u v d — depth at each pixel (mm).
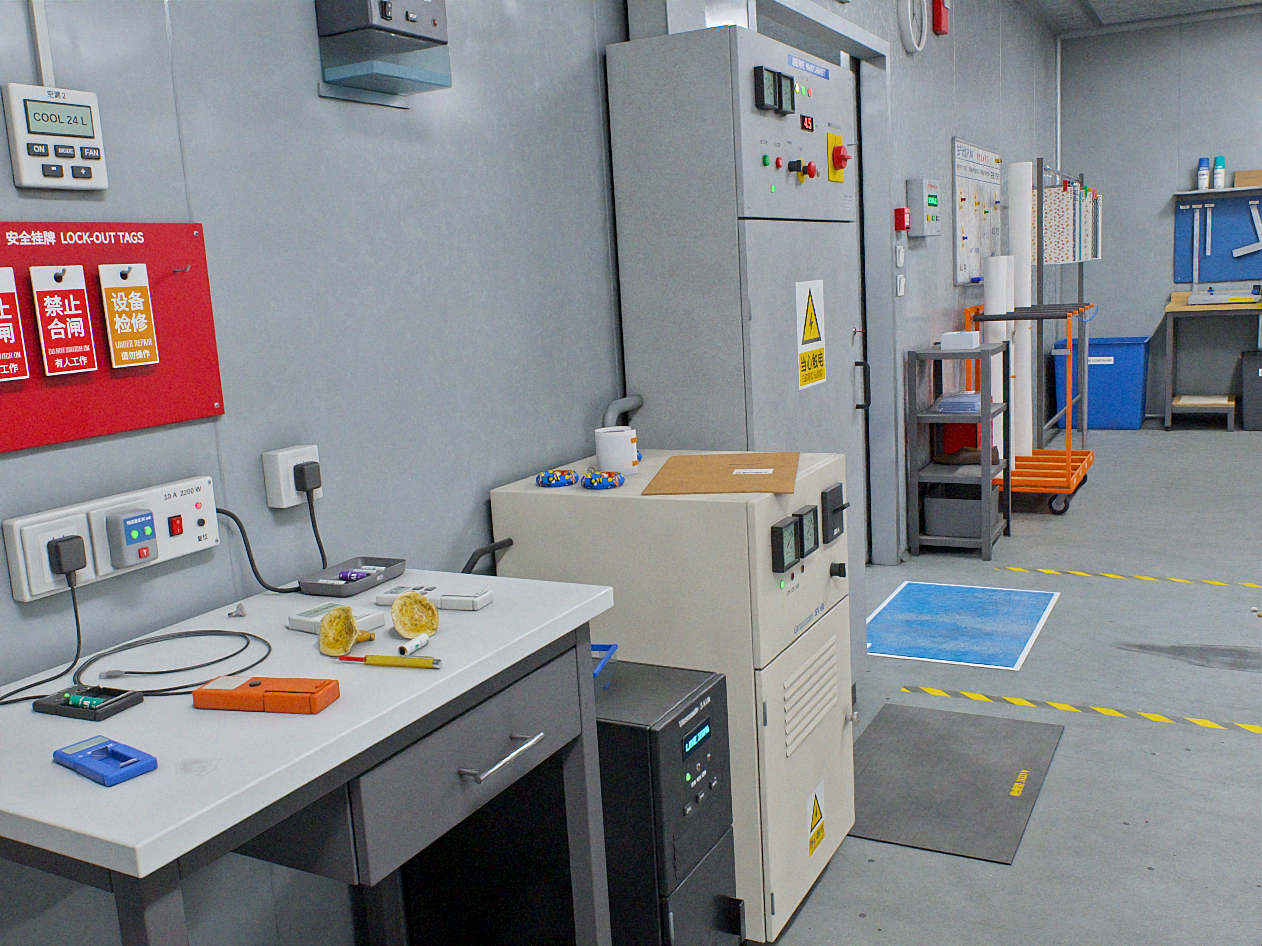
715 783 1891
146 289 1491
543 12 2353
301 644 1431
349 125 1859
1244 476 6247
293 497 1724
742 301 2493
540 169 2360
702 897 1868
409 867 2005
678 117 2485
